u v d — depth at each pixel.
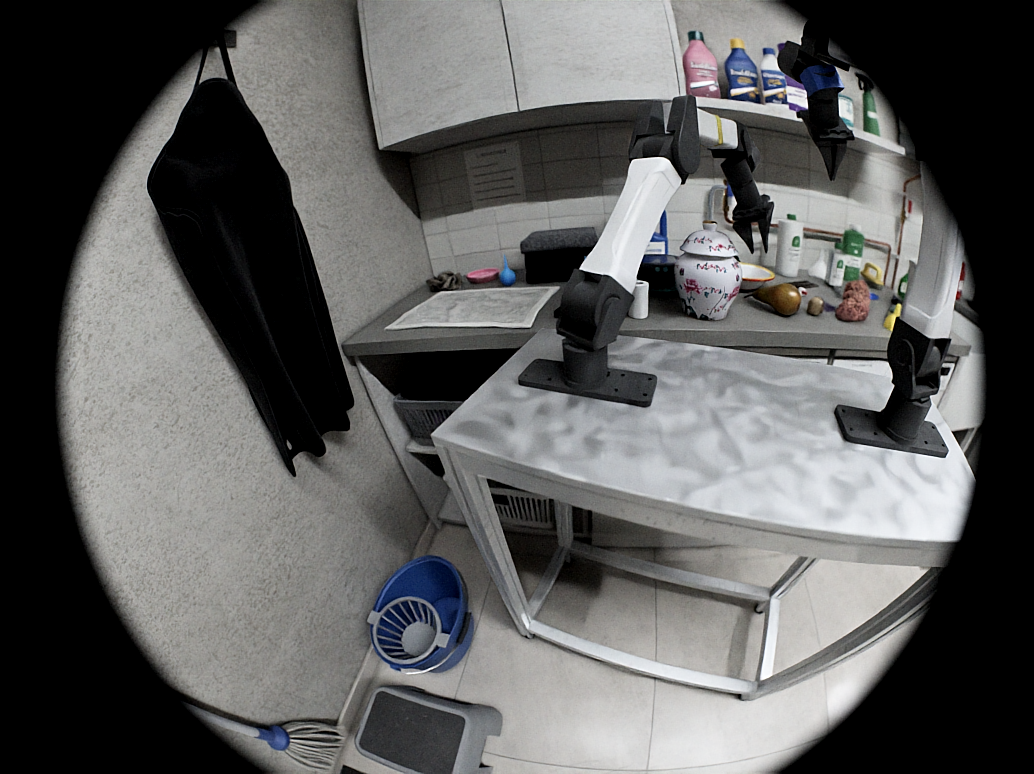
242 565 0.483
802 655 0.594
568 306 0.425
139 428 0.314
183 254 0.322
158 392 0.355
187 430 0.411
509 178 1.060
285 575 0.589
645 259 0.808
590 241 0.917
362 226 0.885
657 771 0.452
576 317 0.422
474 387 1.150
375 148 0.882
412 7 0.533
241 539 0.496
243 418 0.540
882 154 0.585
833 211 0.806
